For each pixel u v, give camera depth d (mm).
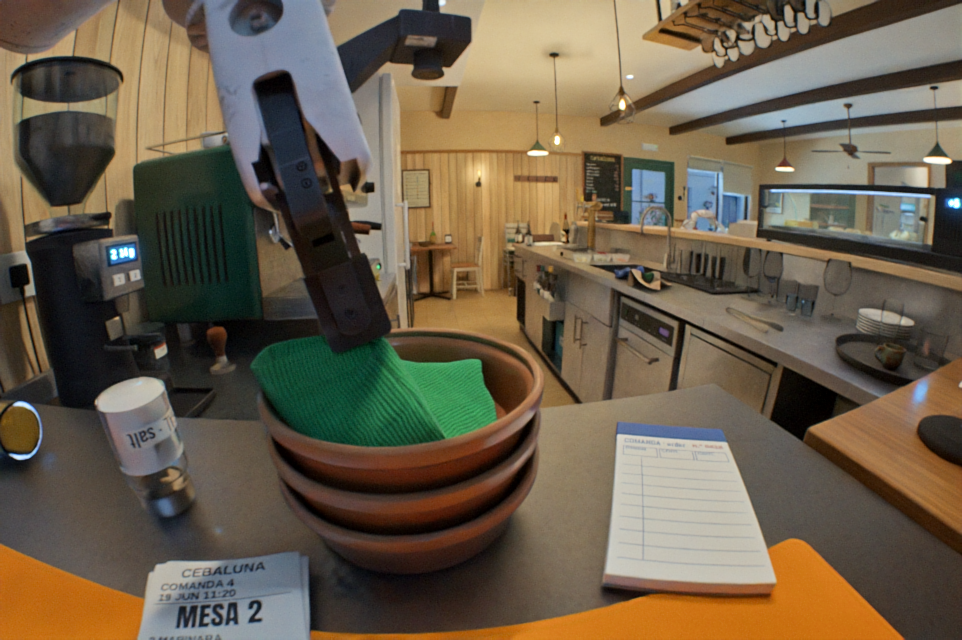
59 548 118
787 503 172
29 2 85
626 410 311
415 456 128
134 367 475
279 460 150
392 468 127
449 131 5322
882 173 3671
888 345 566
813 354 696
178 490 173
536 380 182
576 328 2205
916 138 2729
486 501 158
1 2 74
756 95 3432
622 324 1708
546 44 2942
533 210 5742
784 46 2001
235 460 239
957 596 65
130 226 717
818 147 4530
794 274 1219
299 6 106
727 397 315
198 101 965
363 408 165
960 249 521
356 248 161
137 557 136
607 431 282
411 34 148
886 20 1125
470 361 242
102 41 498
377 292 178
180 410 480
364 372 178
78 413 264
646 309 1493
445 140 5347
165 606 107
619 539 161
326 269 161
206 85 995
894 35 1332
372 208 1772
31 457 182
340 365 181
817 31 1654
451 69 3127
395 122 1875
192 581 126
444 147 5370
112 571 121
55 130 295
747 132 5177
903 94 2056
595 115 5362
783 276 1279
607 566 145
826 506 158
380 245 1817
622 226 2651
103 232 403
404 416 160
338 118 119
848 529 135
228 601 121
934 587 76
